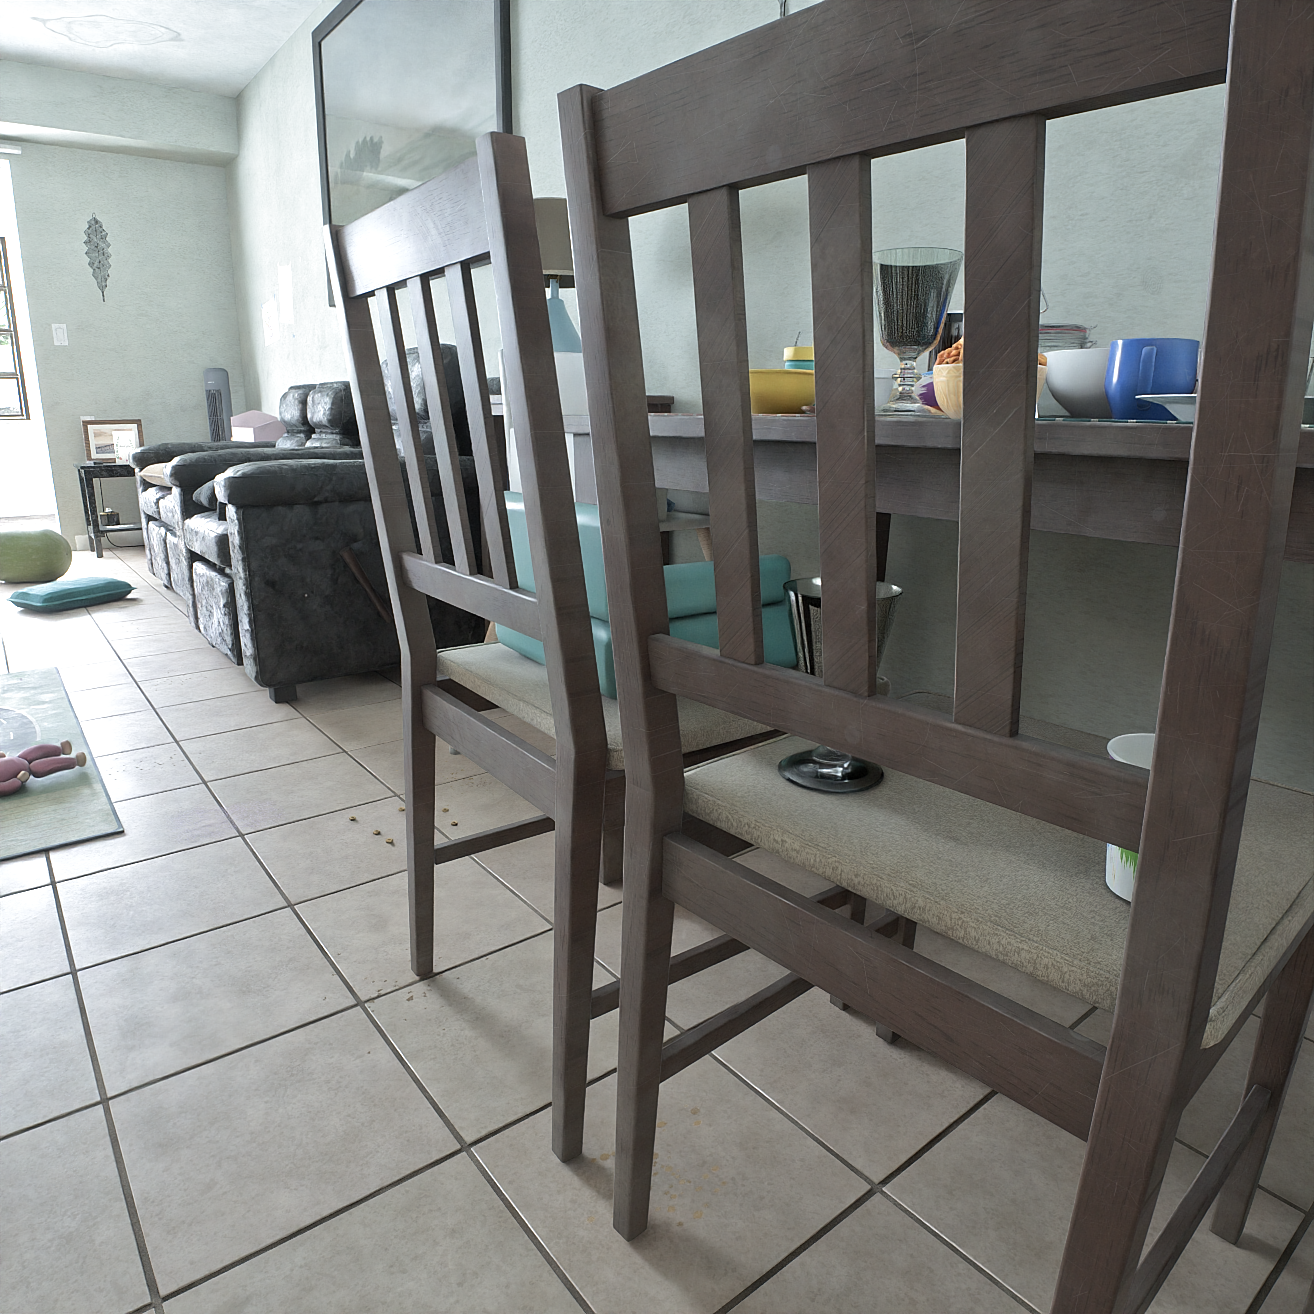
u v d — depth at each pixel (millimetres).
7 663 2717
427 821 1160
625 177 537
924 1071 1041
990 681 455
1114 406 965
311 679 2358
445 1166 900
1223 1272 775
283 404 3831
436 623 2540
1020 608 433
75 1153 897
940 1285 772
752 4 1832
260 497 2153
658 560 653
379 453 1015
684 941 1304
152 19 3698
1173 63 312
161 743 2060
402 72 3091
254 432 4238
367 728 2177
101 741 2067
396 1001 1160
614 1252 806
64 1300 739
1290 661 1260
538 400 692
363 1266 786
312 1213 840
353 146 3520
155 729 2151
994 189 378
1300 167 288
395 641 2474
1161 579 1387
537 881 1470
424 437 2658
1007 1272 783
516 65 2550
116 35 3844
